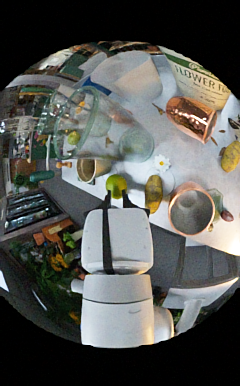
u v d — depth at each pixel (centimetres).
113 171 30.4
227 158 9.2
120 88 20.1
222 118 7.0
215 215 14.9
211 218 9.5
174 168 19.9
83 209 202.0
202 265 75.0
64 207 268.5
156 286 131.2
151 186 21.2
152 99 16.9
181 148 17.6
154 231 116.9
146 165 23.9
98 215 14.9
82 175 28.8
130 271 8.7
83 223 217.6
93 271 8.9
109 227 12.5
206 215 12.4
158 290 118.2
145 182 25.2
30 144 149.3
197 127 9.2
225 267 42.8
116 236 11.2
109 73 17.0
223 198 13.1
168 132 18.2
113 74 17.8
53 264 162.3
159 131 19.4
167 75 9.5
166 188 22.2
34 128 139.7
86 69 101.1
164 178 21.9
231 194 11.2
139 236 11.2
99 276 6.4
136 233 11.6
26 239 149.9
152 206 22.0
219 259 56.3
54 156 224.0
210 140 12.3
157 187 20.6
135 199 28.1
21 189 445.1
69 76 94.5
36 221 189.7
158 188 20.6
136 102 19.7
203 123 7.7
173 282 23.7
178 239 98.2
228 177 11.3
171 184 21.2
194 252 84.7
